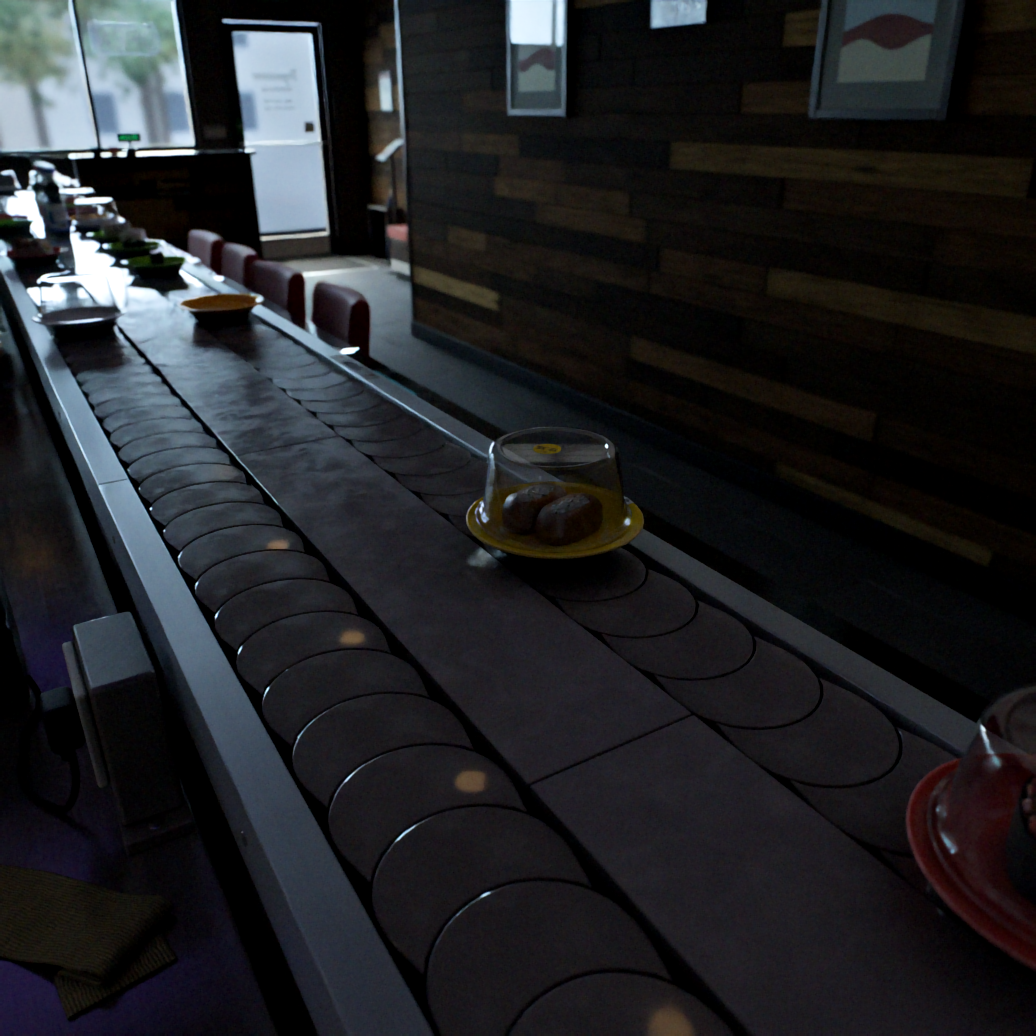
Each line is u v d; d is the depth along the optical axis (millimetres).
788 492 3321
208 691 571
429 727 542
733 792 484
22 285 1895
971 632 2564
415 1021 364
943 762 510
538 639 624
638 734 529
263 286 3555
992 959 388
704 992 382
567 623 643
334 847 458
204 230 6817
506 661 599
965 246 2535
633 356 3963
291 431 1027
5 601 831
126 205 6480
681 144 3410
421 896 426
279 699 569
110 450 974
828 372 3059
